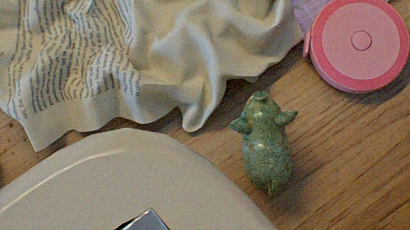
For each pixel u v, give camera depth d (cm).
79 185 19.9
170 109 39.5
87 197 19.8
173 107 39.6
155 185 19.9
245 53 39.7
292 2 41.1
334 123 39.7
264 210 38.6
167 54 38.3
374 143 39.5
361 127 39.7
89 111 37.9
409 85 40.2
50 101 38.6
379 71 39.1
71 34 40.7
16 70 38.3
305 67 40.5
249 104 36.6
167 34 39.4
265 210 38.6
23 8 40.4
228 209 19.8
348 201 38.7
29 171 21.0
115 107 39.0
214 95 38.0
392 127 39.7
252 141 36.2
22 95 36.9
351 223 38.4
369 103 40.0
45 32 40.8
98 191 19.9
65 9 40.6
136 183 19.9
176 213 19.7
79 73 39.0
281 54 39.7
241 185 38.9
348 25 39.5
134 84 37.1
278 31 39.6
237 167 39.2
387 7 39.8
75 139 39.5
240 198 20.4
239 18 38.4
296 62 40.5
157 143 20.7
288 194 38.8
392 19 39.7
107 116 38.8
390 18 39.6
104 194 19.9
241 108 39.9
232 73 37.8
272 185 35.9
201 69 39.1
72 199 19.8
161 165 20.1
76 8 40.3
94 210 19.8
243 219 19.7
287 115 35.7
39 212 19.8
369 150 39.4
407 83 40.2
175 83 39.0
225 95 40.1
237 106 39.9
